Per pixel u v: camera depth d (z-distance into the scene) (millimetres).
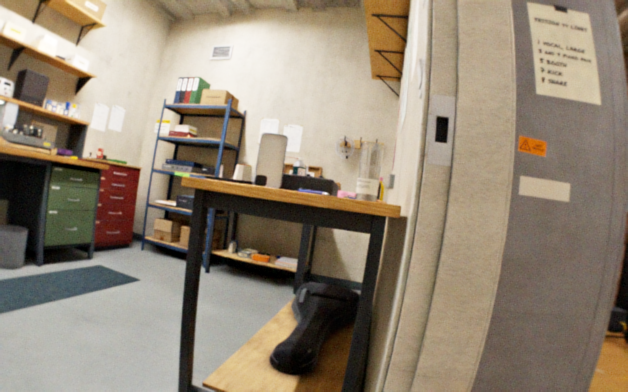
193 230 871
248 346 1195
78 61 2480
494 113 493
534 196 681
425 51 552
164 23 3808
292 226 3335
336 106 3302
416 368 505
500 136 488
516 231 689
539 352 647
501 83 491
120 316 1594
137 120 3722
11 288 1463
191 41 3818
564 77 670
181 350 862
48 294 1567
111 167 2887
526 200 687
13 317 1184
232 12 3701
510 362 665
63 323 1314
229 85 3624
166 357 1299
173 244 3225
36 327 1184
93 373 1013
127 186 3149
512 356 665
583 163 651
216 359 1386
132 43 3351
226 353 1466
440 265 501
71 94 2685
